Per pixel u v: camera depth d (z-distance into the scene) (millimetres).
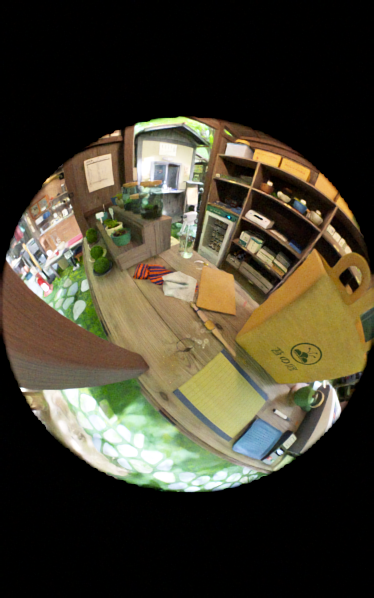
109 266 450
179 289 421
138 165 899
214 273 486
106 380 106
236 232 1210
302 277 157
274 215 945
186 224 392
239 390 268
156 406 232
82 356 61
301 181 272
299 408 206
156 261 496
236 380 284
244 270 1450
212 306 401
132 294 397
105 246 540
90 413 574
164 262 497
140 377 268
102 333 1063
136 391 838
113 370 100
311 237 696
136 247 410
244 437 177
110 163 289
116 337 314
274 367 260
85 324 1068
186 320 372
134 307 373
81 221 501
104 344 119
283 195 513
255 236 1151
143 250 450
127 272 460
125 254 396
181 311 386
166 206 2037
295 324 157
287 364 212
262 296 1436
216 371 296
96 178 330
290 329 171
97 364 75
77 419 458
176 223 2514
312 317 122
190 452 524
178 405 240
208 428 205
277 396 252
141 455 427
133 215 418
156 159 945
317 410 136
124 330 329
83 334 82
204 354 323
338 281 121
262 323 229
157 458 436
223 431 196
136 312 365
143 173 1102
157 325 352
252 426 198
